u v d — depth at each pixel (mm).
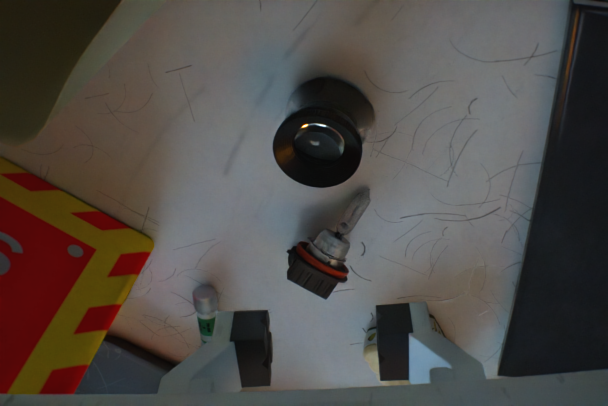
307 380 492
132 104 396
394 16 344
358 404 180
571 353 426
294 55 364
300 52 363
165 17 364
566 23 327
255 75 374
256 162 403
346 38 354
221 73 376
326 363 480
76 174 429
